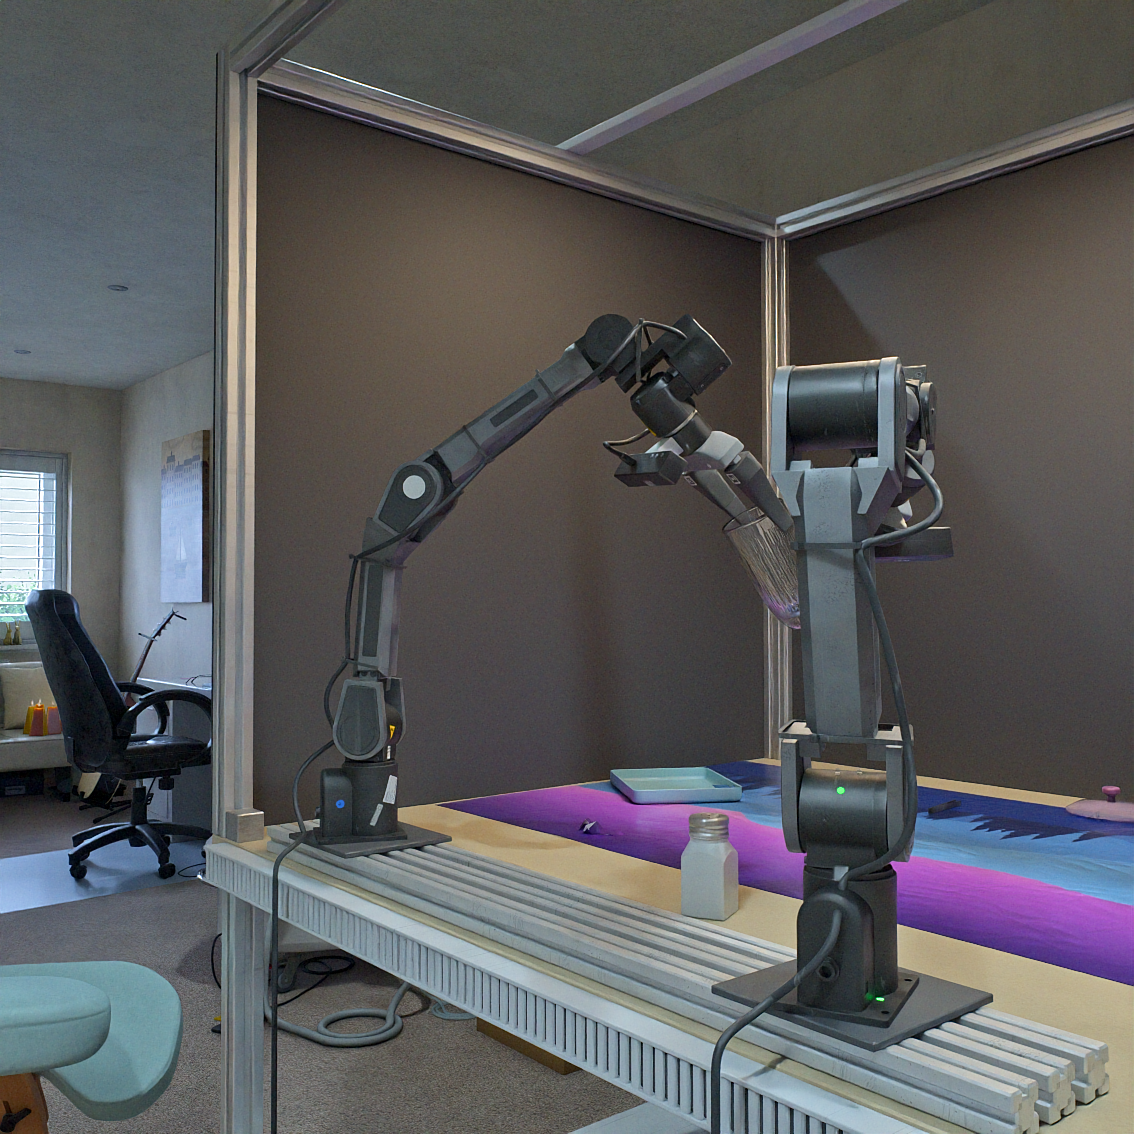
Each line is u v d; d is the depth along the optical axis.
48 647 4.469
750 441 2.198
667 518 2.050
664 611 2.040
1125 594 1.709
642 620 2.005
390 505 1.281
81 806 5.952
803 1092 0.719
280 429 1.577
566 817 1.604
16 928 3.822
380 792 1.292
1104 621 1.733
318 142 1.625
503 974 0.946
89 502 7.276
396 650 1.330
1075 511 1.771
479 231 1.801
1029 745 1.823
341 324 1.641
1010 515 1.855
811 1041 0.754
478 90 3.052
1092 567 1.749
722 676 2.132
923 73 2.744
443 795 1.733
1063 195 1.795
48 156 3.501
